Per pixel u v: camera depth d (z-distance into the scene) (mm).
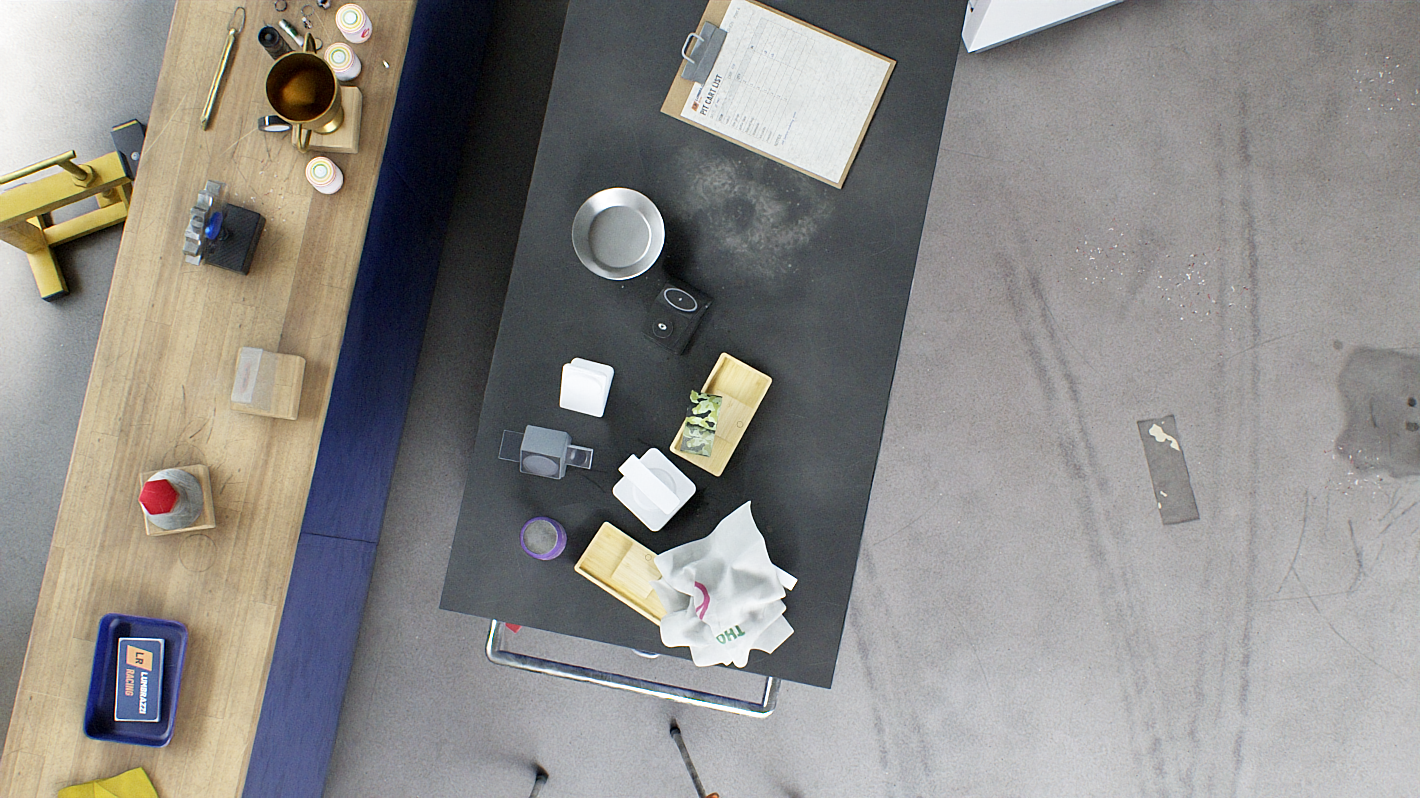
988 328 4506
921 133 3606
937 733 4439
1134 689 4447
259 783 3686
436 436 4484
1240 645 4455
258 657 3533
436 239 4353
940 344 4503
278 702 3707
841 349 3576
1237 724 4442
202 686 3529
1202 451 4487
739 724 4439
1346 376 4500
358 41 3599
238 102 3606
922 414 4491
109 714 3520
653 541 3550
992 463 4483
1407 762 4437
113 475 3556
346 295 3581
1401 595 4464
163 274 3583
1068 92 4547
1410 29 4560
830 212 3594
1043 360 4501
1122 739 4439
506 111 4539
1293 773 4434
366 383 3915
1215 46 4555
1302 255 4520
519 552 3548
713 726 4438
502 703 4441
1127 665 4451
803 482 3558
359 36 3574
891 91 3611
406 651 4449
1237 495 4480
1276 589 4464
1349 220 4527
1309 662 4453
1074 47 4554
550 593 3542
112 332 3575
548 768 4430
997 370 4499
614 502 3555
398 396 4284
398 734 4435
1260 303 4512
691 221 3592
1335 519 4476
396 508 4472
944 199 4527
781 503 3555
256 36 3615
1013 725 4440
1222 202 4529
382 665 4446
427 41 3829
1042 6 4267
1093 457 4485
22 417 4485
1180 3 4563
